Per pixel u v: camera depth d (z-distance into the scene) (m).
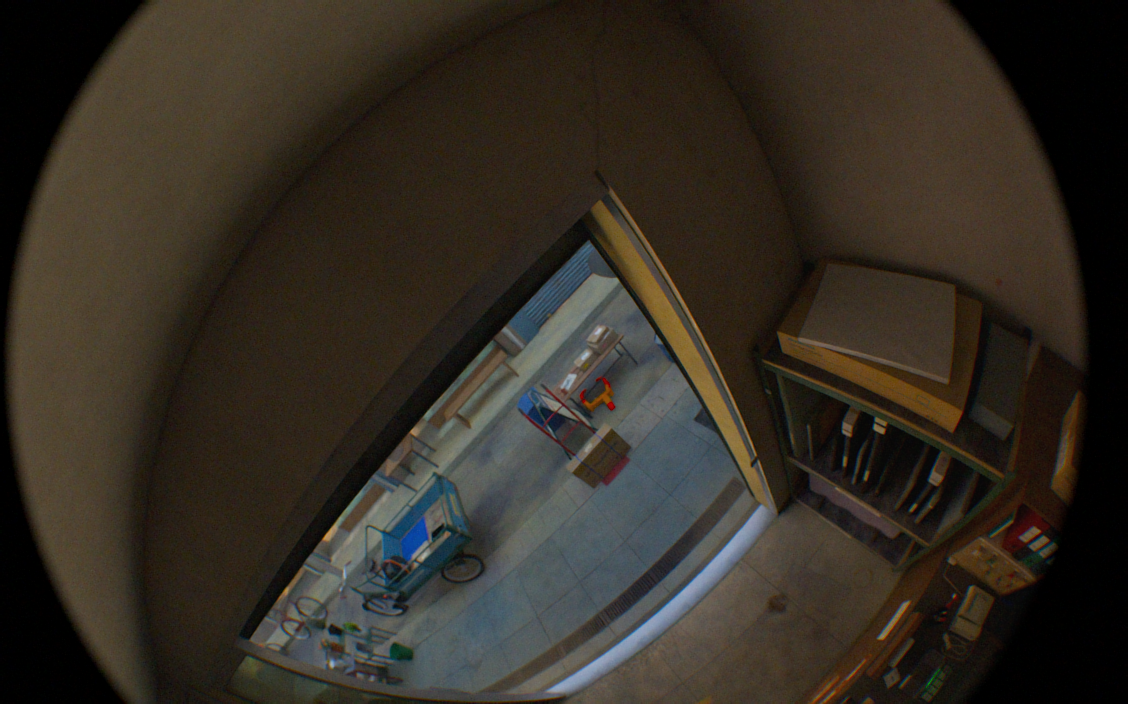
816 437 1.205
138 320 0.199
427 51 0.383
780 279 1.027
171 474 0.427
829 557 1.413
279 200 0.428
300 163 0.393
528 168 0.597
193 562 0.479
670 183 0.729
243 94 0.153
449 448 5.376
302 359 0.536
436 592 3.503
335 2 0.137
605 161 0.650
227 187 0.253
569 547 2.902
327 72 0.244
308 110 0.285
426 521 3.610
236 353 0.469
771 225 0.929
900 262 0.639
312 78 0.230
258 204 0.366
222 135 0.173
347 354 0.572
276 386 0.524
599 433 3.090
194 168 0.166
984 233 0.259
